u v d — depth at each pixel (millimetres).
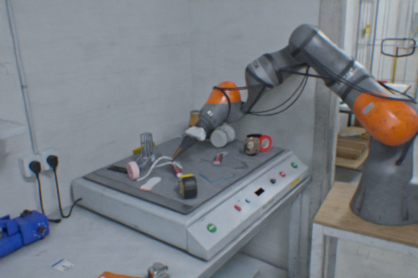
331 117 1744
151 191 1401
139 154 1781
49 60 1445
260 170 1587
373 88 1306
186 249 1238
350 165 3434
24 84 1363
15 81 1355
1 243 1240
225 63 1985
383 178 1350
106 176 1547
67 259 1243
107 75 1674
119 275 1121
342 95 1379
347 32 4181
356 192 1465
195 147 1848
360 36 4591
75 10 1499
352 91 1343
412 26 6207
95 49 1602
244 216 1358
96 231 1400
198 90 2143
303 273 2047
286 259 2090
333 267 1817
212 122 1521
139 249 1282
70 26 1493
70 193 1617
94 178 1535
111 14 1639
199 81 2121
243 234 1348
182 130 2153
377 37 5231
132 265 1201
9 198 1406
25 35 1357
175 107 2073
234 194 1420
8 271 1193
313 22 1654
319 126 1751
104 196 1441
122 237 1356
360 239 1350
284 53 1501
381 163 1366
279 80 1484
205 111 1522
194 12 2016
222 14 1917
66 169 1582
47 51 1433
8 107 1350
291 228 1869
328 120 1729
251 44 1864
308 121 1793
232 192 1410
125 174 1560
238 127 2045
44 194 1519
